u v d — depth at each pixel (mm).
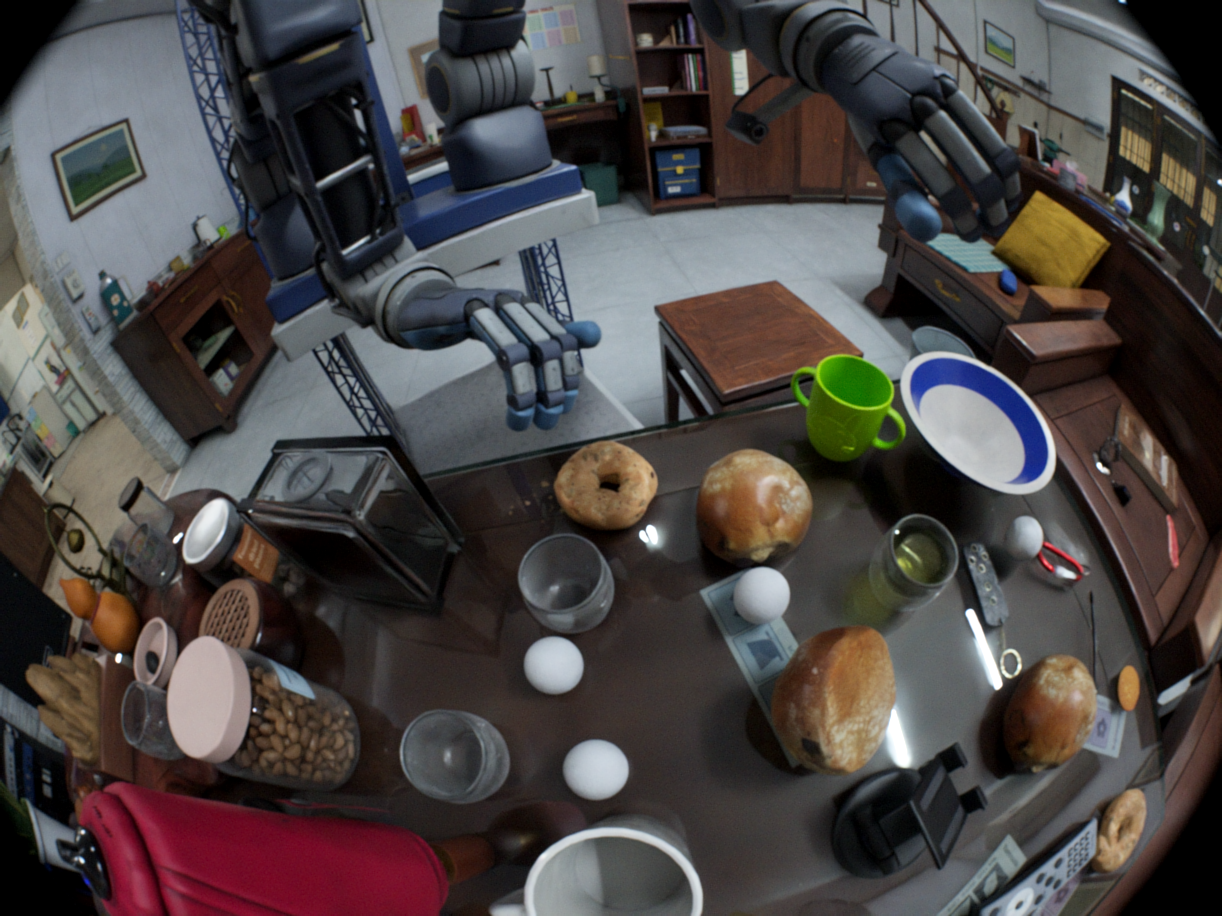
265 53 104
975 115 87
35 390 2330
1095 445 486
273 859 61
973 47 1619
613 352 1501
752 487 318
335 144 193
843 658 205
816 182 2270
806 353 765
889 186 134
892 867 143
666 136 2153
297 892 57
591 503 369
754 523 311
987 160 97
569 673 274
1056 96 1520
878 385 356
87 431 2882
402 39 1823
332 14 111
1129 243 368
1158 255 368
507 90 397
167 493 1470
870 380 364
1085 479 453
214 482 1441
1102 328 544
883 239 1268
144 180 1079
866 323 1440
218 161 415
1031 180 796
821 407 352
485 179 459
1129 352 489
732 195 2339
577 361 1166
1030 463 282
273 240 368
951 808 146
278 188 340
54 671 130
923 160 113
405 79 2076
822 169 2196
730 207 2409
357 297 279
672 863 196
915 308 1420
